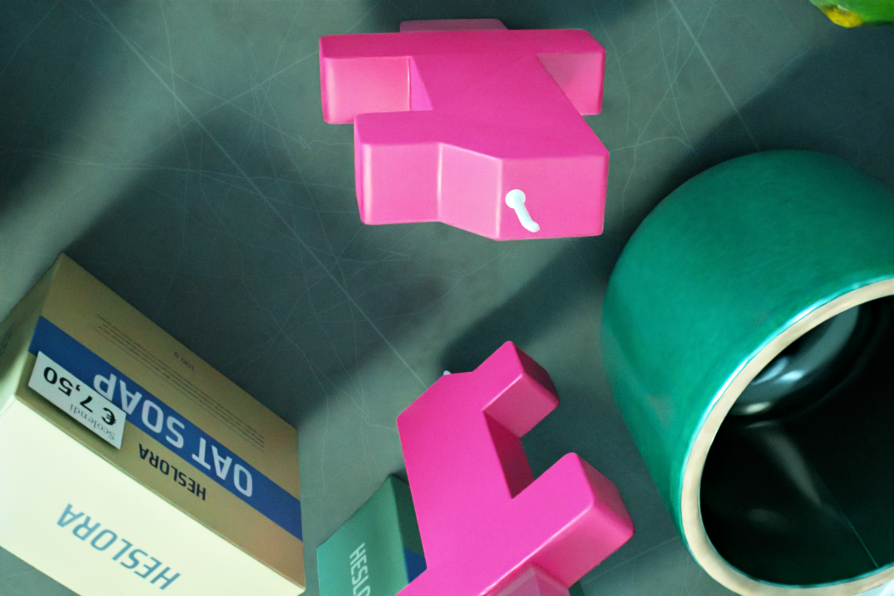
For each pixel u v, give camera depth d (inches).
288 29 8.63
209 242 9.46
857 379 10.53
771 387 10.88
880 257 7.40
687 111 9.54
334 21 8.66
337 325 10.08
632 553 12.20
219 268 9.60
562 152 6.09
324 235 9.60
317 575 11.62
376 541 10.52
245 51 8.66
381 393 10.54
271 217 9.44
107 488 7.82
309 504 11.10
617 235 10.06
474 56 7.73
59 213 9.09
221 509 8.47
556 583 7.72
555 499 7.82
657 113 9.50
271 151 9.13
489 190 6.12
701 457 7.71
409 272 9.92
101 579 8.25
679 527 8.15
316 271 9.77
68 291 8.88
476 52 7.82
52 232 9.17
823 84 9.60
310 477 10.93
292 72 8.82
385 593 9.86
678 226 8.90
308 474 10.90
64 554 8.07
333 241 9.65
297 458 10.16
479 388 9.45
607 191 9.82
